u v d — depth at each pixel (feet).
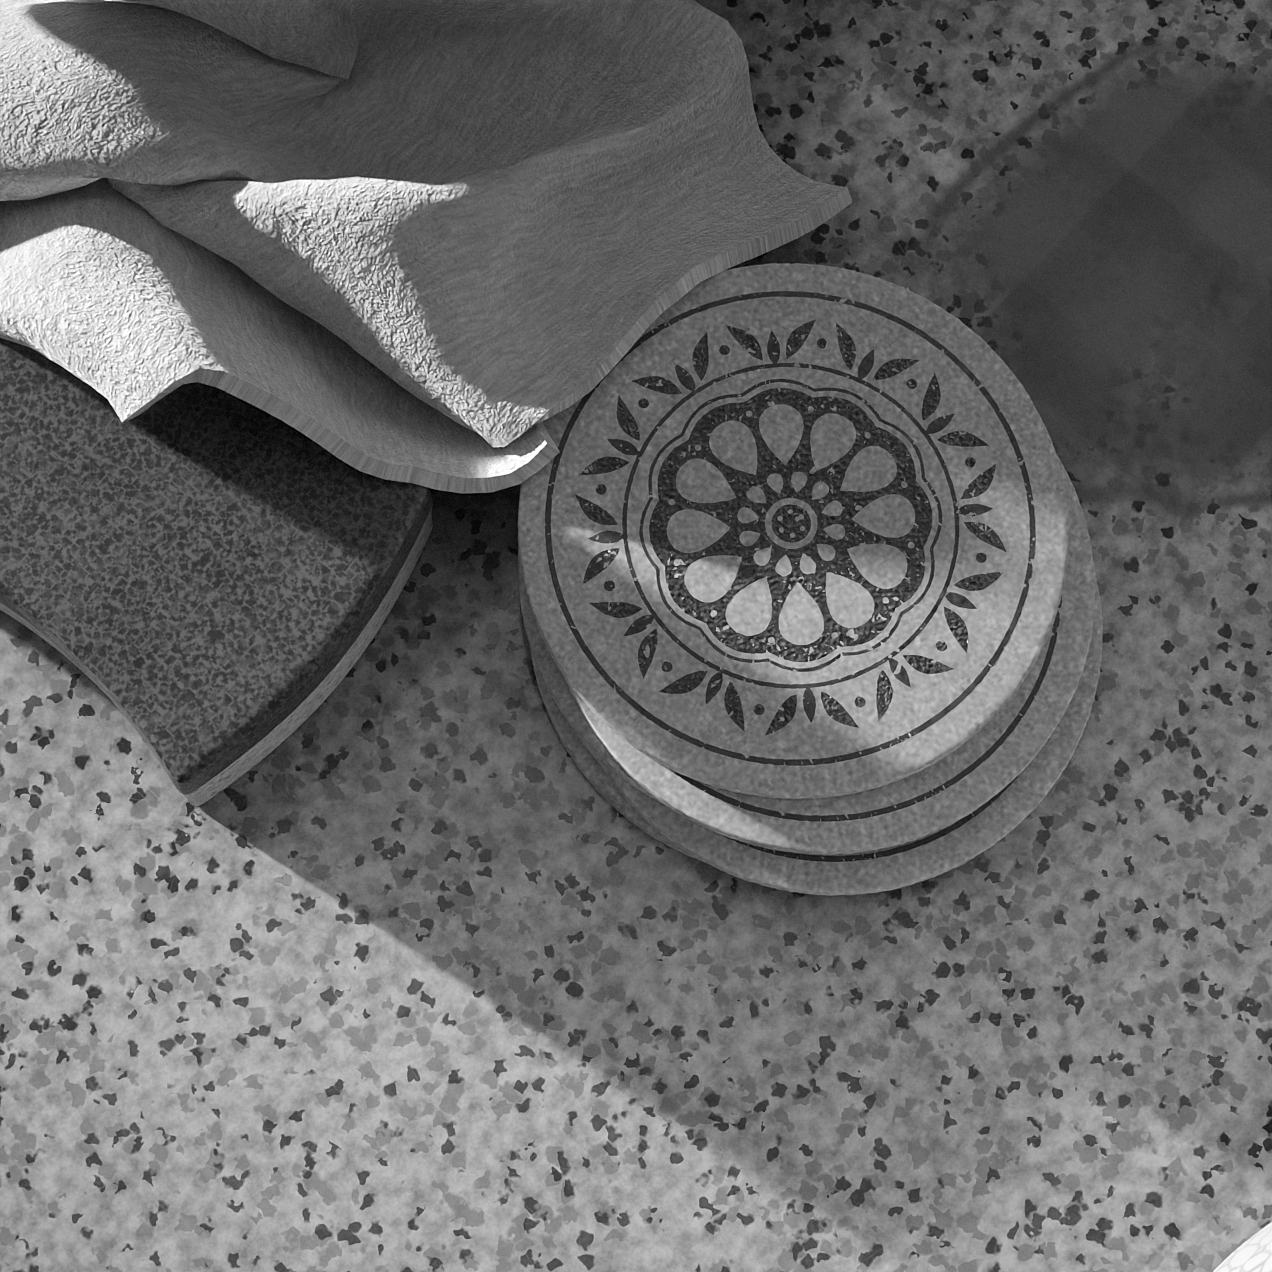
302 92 1.694
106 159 1.596
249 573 1.593
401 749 1.665
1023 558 1.620
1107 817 1.668
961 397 1.640
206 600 1.589
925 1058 1.634
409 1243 1.602
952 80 1.769
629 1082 1.626
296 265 1.608
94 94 1.604
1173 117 1.766
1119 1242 1.614
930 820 1.598
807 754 1.591
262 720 1.578
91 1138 1.610
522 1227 1.606
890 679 1.602
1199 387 1.727
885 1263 1.607
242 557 1.595
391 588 1.631
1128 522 1.708
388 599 1.649
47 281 1.575
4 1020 1.623
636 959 1.642
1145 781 1.674
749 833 1.594
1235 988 1.648
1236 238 1.749
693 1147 1.619
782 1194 1.615
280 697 1.579
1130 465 1.716
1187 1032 1.641
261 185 1.604
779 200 1.715
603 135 1.654
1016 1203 1.617
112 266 1.585
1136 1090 1.633
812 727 1.595
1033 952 1.649
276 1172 1.609
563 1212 1.609
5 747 1.659
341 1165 1.611
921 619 1.611
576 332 1.636
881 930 1.650
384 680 1.674
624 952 1.643
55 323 1.551
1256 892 1.661
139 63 1.632
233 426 1.610
